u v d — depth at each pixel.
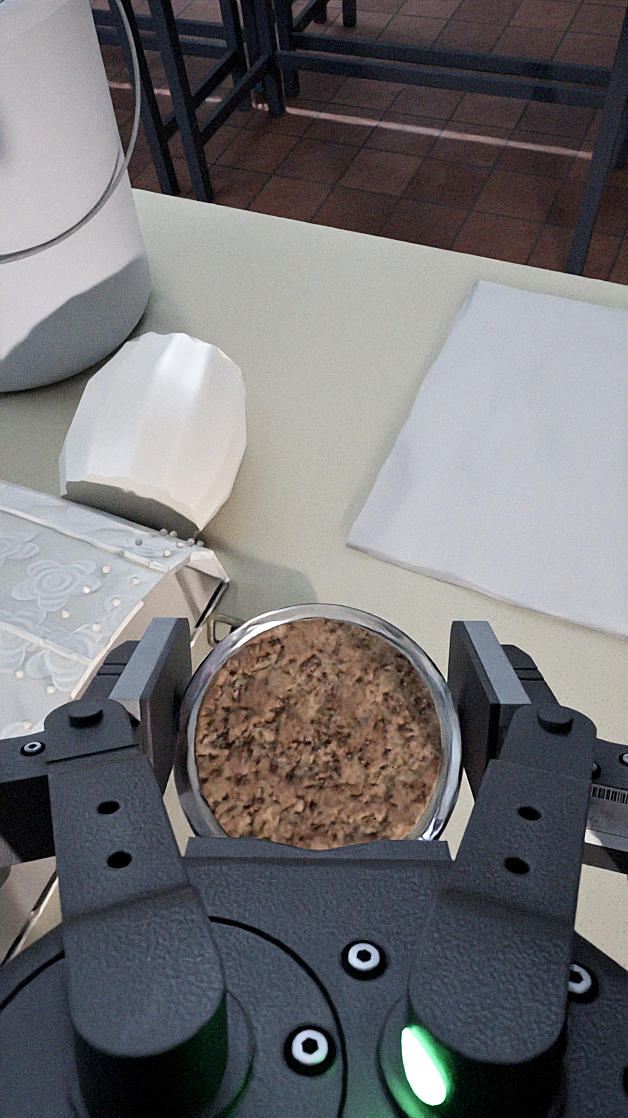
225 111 2.171
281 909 0.077
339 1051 0.062
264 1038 0.063
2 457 0.611
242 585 0.525
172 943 0.062
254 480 0.573
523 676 0.136
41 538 0.448
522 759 0.102
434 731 0.134
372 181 2.215
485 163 2.209
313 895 0.079
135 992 0.058
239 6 2.907
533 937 0.063
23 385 0.632
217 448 0.505
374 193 2.185
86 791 0.086
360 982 0.069
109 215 0.575
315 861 0.084
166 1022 0.055
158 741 0.126
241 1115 0.057
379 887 0.080
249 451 0.589
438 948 0.062
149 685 0.123
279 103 2.419
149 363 0.514
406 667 0.138
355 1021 0.065
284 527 0.548
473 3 2.738
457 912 0.066
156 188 2.303
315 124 2.409
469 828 0.080
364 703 0.136
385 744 0.134
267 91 2.396
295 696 0.137
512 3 2.710
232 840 0.089
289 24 2.327
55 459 0.604
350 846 0.088
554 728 0.108
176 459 0.483
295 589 0.519
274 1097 0.059
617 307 0.635
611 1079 0.060
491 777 0.089
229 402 0.525
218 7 2.918
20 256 0.524
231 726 0.135
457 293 0.663
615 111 1.556
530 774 0.090
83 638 0.397
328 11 2.813
